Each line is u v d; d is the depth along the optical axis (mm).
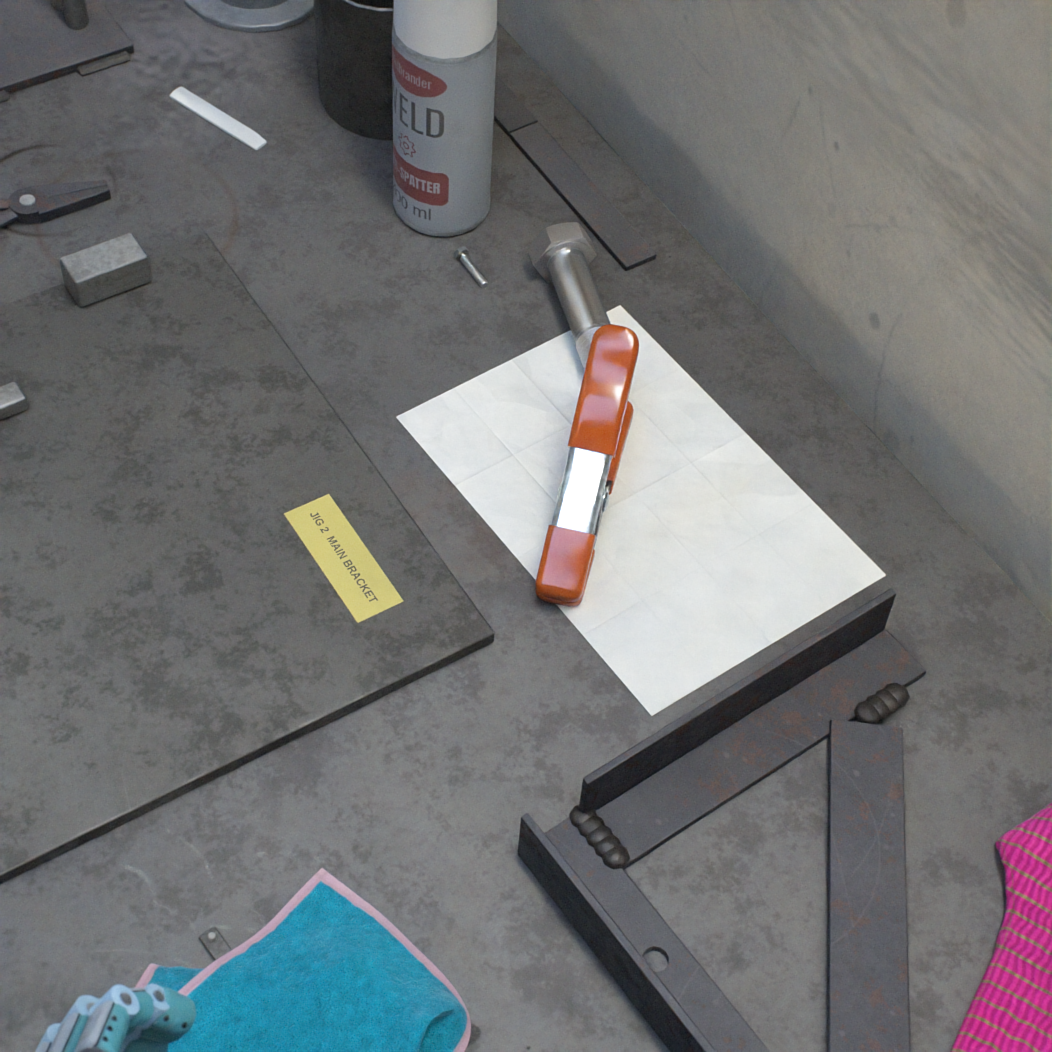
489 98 1249
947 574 1170
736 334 1281
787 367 1265
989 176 1170
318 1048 948
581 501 1129
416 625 1116
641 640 1128
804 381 1259
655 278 1308
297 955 985
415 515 1177
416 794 1061
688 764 1075
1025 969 1012
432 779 1067
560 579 1123
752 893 1035
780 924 1025
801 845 1054
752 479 1206
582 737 1088
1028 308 1187
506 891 1028
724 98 1387
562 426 1224
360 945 986
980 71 1141
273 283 1288
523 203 1346
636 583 1153
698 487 1200
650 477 1203
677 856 1046
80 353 1228
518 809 1058
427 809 1055
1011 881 1038
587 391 1137
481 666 1113
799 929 1024
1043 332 1183
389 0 1403
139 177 1341
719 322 1287
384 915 1017
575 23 1531
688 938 1018
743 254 1447
